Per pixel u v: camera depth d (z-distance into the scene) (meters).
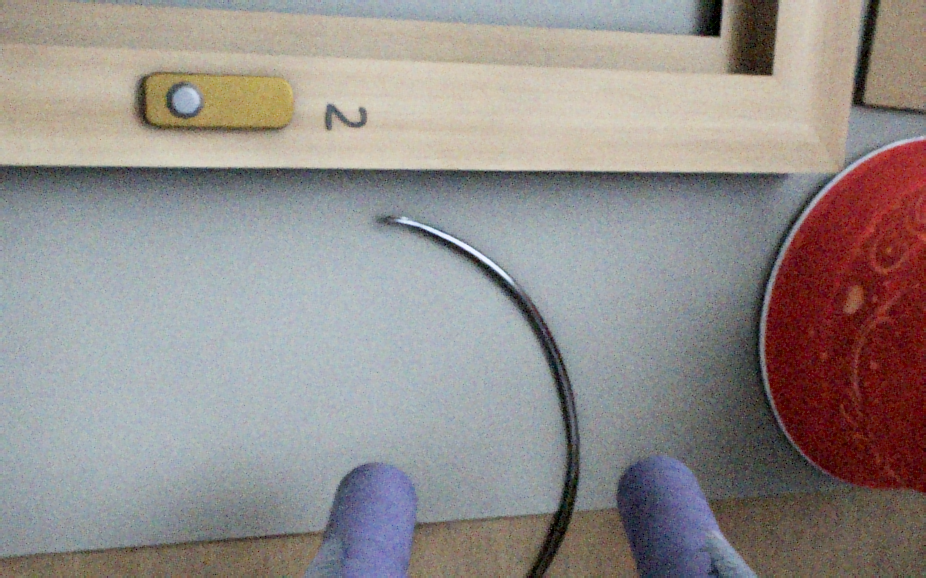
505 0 0.193
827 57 0.201
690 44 0.201
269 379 0.193
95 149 0.164
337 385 0.197
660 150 0.194
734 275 0.219
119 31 0.169
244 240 0.187
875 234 0.206
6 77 0.158
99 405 0.185
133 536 0.191
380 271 0.196
